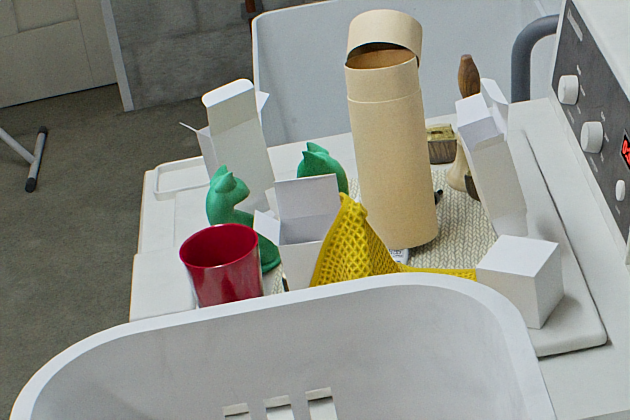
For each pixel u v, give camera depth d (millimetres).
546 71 2358
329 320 1131
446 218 1688
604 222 1700
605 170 1686
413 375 1160
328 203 1458
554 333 1496
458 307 1120
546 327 1506
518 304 1494
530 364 1034
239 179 1555
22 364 3135
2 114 4238
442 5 2506
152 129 4039
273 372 1139
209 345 1118
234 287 1496
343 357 1146
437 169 1792
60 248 3539
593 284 1600
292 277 1460
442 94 2589
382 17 1555
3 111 4255
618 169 1638
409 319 1140
